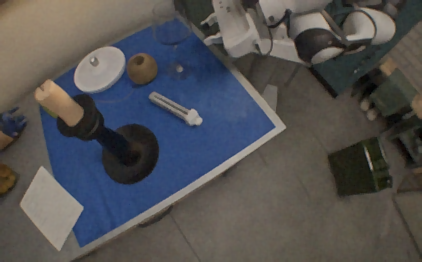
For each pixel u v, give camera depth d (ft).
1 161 1.464
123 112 1.637
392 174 4.117
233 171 4.238
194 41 1.929
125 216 1.337
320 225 3.771
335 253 3.519
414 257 3.257
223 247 3.676
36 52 1.509
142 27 2.039
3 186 1.232
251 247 3.665
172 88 1.717
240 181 4.160
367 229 3.658
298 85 5.047
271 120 1.607
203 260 3.580
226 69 1.792
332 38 1.052
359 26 1.191
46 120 1.621
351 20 1.273
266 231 3.776
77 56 1.905
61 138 1.553
